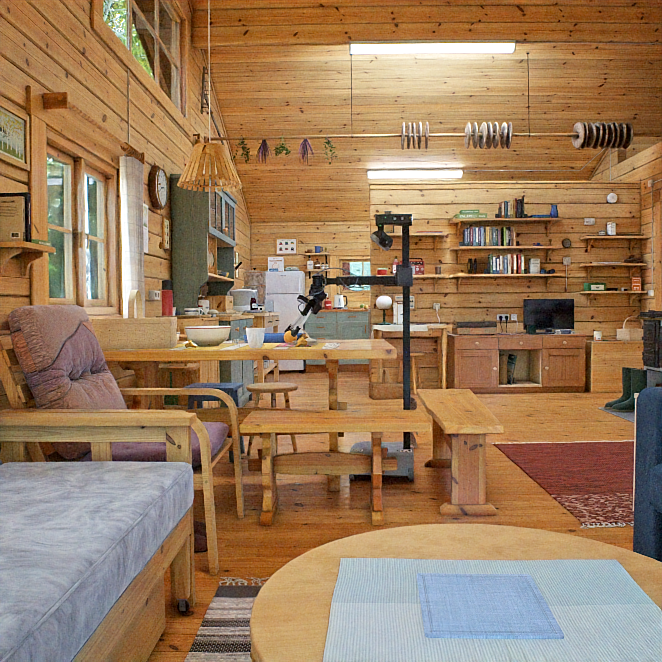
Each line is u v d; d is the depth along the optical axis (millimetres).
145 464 1852
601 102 7008
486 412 2942
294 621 851
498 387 6675
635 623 819
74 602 1031
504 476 3413
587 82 6712
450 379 6901
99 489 1587
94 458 1934
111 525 1326
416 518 2754
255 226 9555
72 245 3347
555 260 7014
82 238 3385
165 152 4967
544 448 4038
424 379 7091
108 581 1181
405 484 3289
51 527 1305
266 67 6530
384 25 5798
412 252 7041
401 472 3318
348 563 1043
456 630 809
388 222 3297
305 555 1084
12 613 927
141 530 1390
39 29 2846
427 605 881
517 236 7012
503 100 7001
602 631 802
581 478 3315
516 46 6246
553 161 8076
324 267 9559
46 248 2653
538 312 6852
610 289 6874
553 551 1082
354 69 6563
